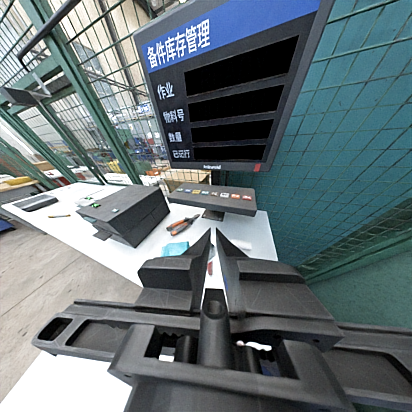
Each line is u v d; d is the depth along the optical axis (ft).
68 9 0.975
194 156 1.078
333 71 0.866
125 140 22.009
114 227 0.984
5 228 6.011
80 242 1.417
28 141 2.980
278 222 2.071
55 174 6.094
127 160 2.108
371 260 1.612
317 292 2.480
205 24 0.567
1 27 1.442
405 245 1.305
